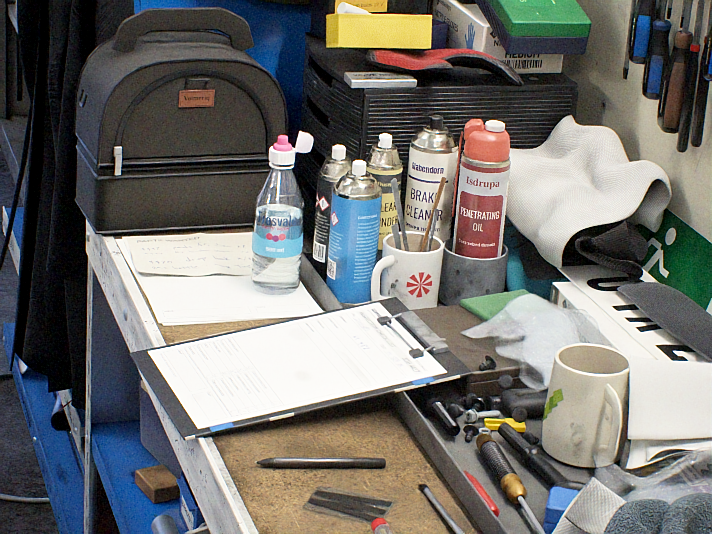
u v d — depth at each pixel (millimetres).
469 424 1991
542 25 2361
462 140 2429
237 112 2496
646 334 2121
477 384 2084
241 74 2476
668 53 2289
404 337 2145
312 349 2128
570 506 1747
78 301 2749
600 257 2217
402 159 2413
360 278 2305
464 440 1992
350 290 2309
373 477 1904
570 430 1934
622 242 2244
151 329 2217
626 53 2373
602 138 2365
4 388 3902
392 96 2374
